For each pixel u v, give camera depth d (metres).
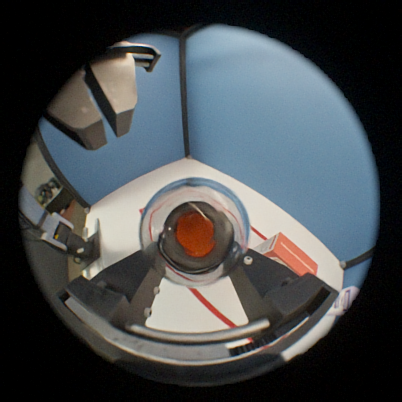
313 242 0.225
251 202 0.385
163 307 0.147
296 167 0.227
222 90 0.235
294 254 0.103
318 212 0.207
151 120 0.371
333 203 0.144
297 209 0.288
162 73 0.198
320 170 0.156
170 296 0.169
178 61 0.167
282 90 0.105
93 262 0.185
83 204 0.308
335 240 0.146
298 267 0.087
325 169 0.139
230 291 0.177
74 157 0.187
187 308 0.150
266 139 0.263
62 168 0.153
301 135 0.157
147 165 0.534
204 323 0.123
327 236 0.183
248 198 0.402
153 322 0.114
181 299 0.166
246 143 0.337
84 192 0.302
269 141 0.259
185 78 0.263
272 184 0.344
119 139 0.322
